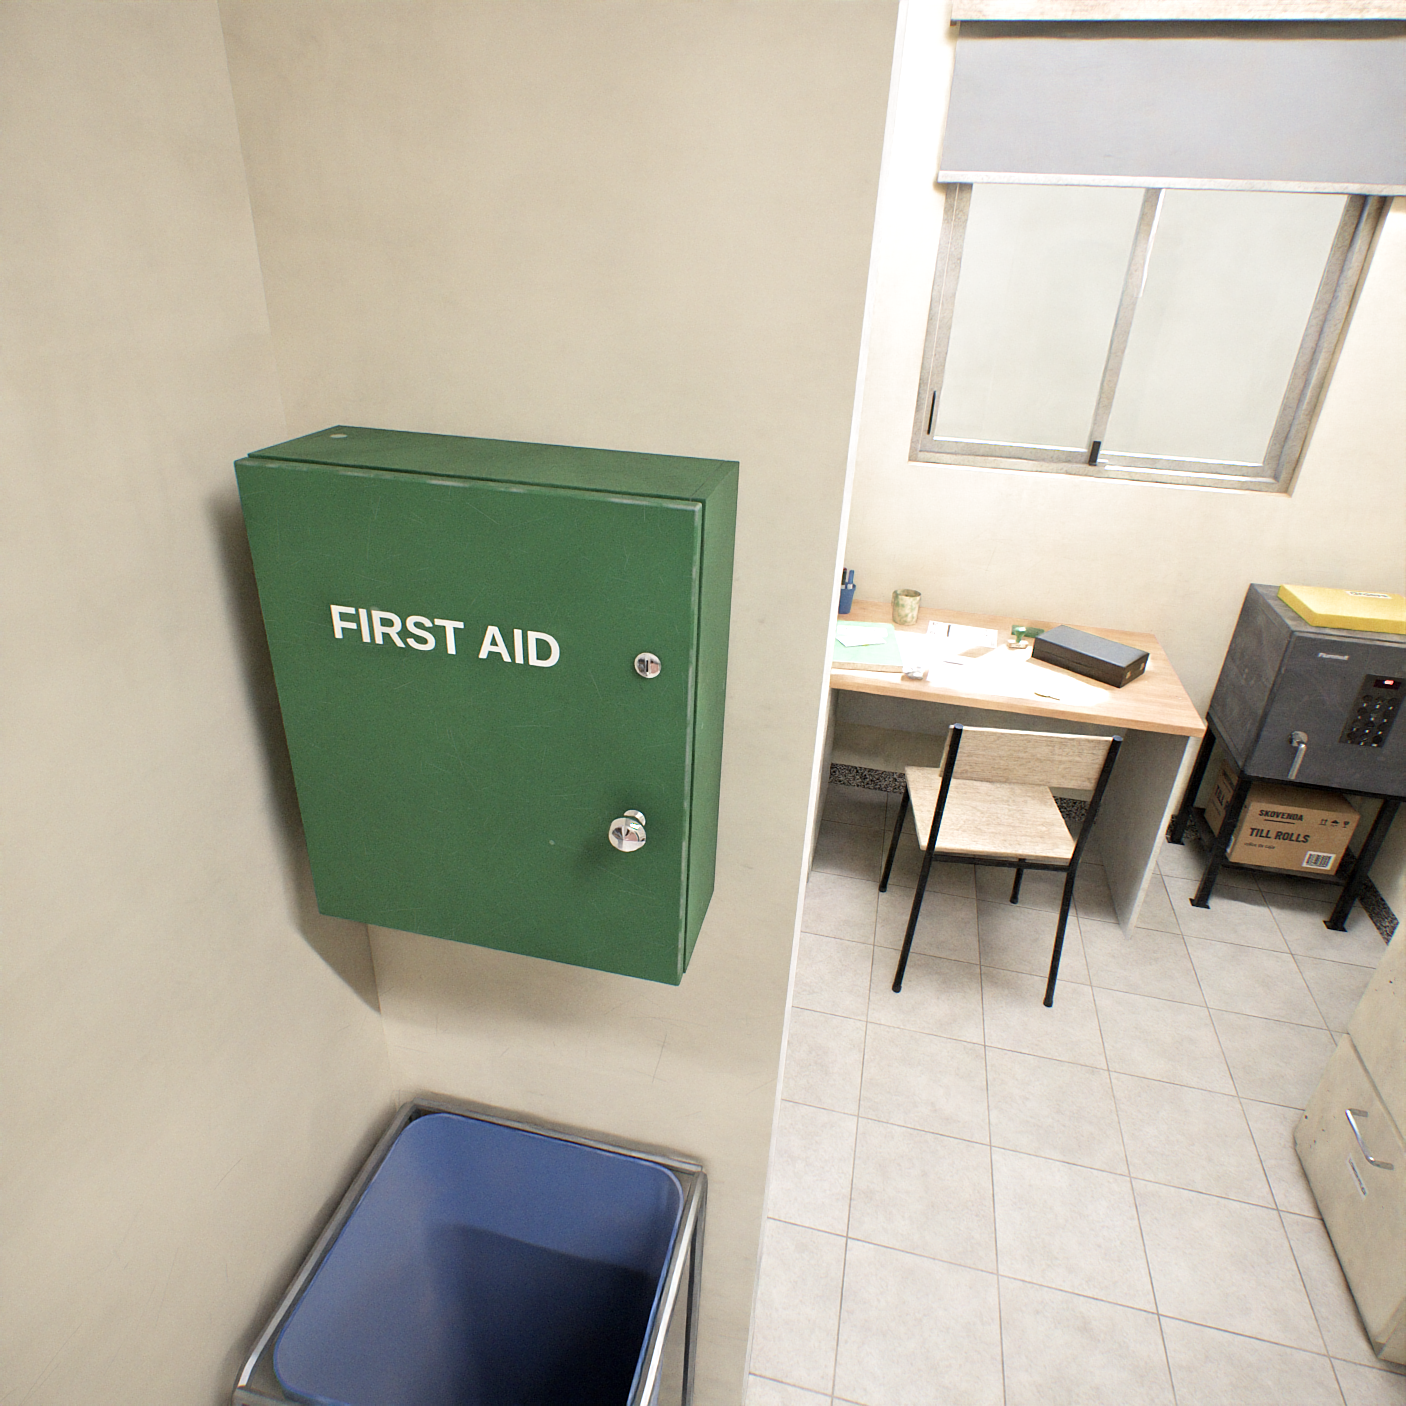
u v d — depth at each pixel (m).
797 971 2.570
